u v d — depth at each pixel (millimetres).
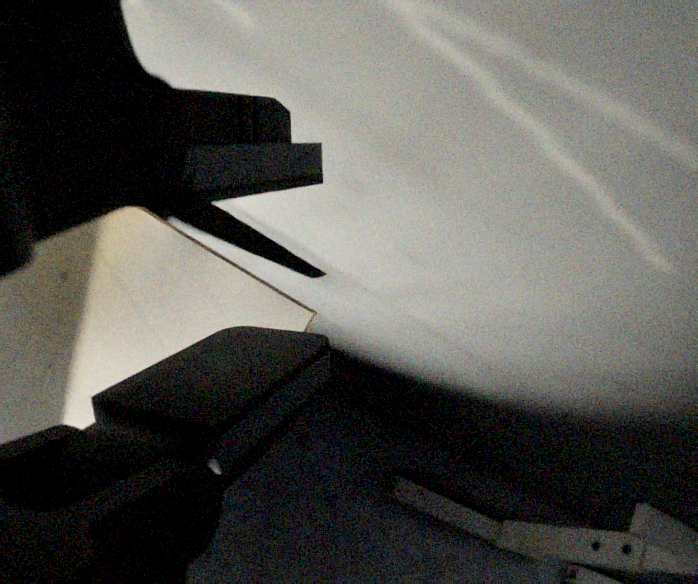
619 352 290
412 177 234
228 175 67
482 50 146
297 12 168
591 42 123
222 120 72
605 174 166
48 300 372
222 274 414
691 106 122
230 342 99
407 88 179
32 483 63
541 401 482
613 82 130
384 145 221
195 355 93
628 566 934
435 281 337
